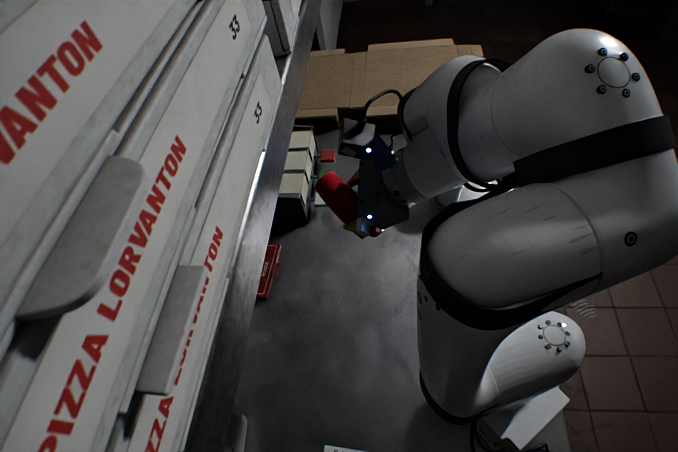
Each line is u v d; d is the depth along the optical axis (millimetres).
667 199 196
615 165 198
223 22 146
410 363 624
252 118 180
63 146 75
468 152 318
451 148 341
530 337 351
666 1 2296
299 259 771
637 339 1405
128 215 77
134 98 101
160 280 107
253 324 704
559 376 347
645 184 195
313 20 324
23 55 65
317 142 963
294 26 262
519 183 248
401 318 670
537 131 226
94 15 81
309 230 809
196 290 111
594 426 1267
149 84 105
